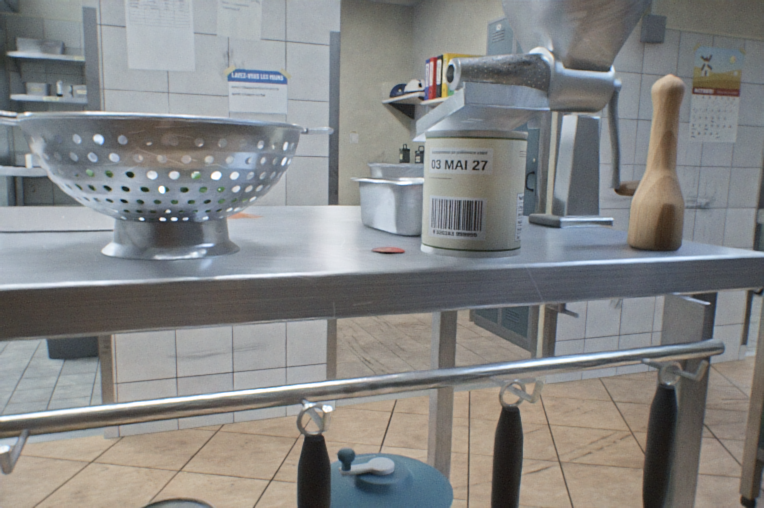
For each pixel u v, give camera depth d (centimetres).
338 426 234.1
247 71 216.5
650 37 269.3
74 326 43.4
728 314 318.4
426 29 547.7
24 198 484.6
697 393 70.2
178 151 47.0
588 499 186.8
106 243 62.5
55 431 40.2
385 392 48.2
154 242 53.5
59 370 287.8
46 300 42.5
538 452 216.6
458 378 50.2
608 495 189.3
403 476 109.7
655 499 55.5
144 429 223.6
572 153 89.6
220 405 43.6
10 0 435.8
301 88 224.5
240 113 218.4
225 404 43.8
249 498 183.1
